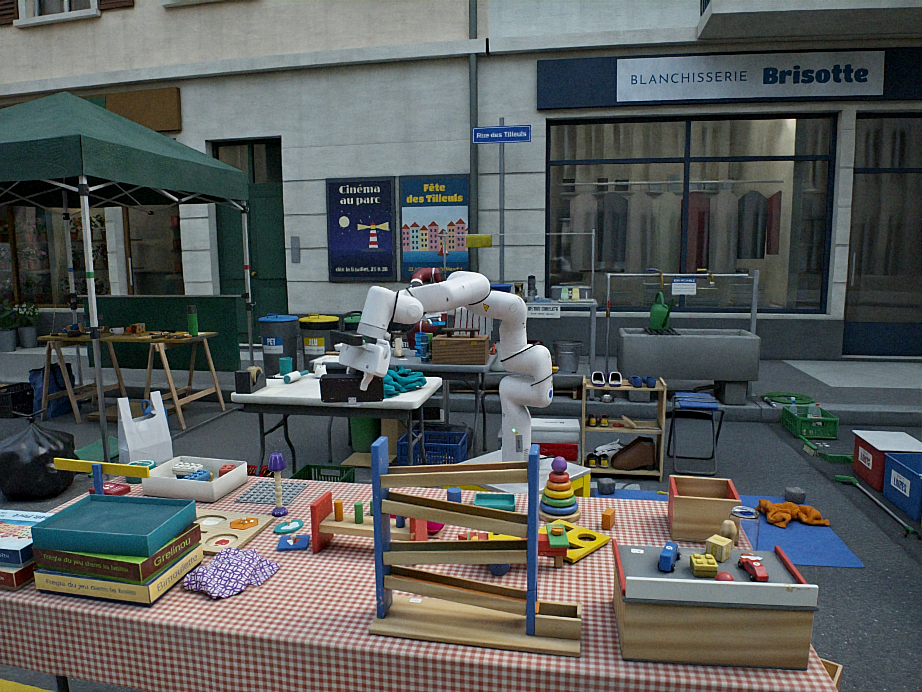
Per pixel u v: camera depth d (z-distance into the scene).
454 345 3.952
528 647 1.049
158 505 1.366
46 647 1.201
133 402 5.862
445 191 7.923
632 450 3.920
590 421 3.948
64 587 1.211
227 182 5.209
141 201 5.760
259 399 3.142
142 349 5.941
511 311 1.871
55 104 4.431
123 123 4.825
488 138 7.410
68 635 1.188
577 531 1.484
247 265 5.604
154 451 4.199
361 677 1.078
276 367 6.031
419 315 1.667
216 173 5.040
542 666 1.016
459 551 1.089
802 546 2.960
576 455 3.951
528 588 1.068
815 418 4.660
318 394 3.150
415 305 1.656
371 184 8.083
